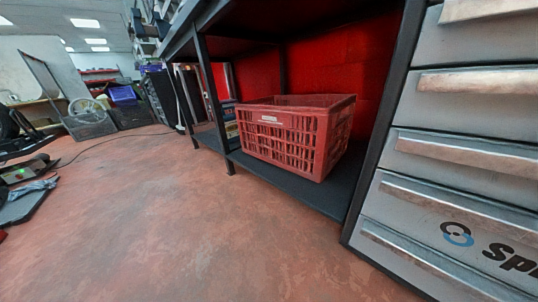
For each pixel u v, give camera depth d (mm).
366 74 710
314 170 517
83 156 1556
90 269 468
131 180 985
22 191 907
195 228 590
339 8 580
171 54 892
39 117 3057
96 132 2320
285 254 465
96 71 5834
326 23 706
